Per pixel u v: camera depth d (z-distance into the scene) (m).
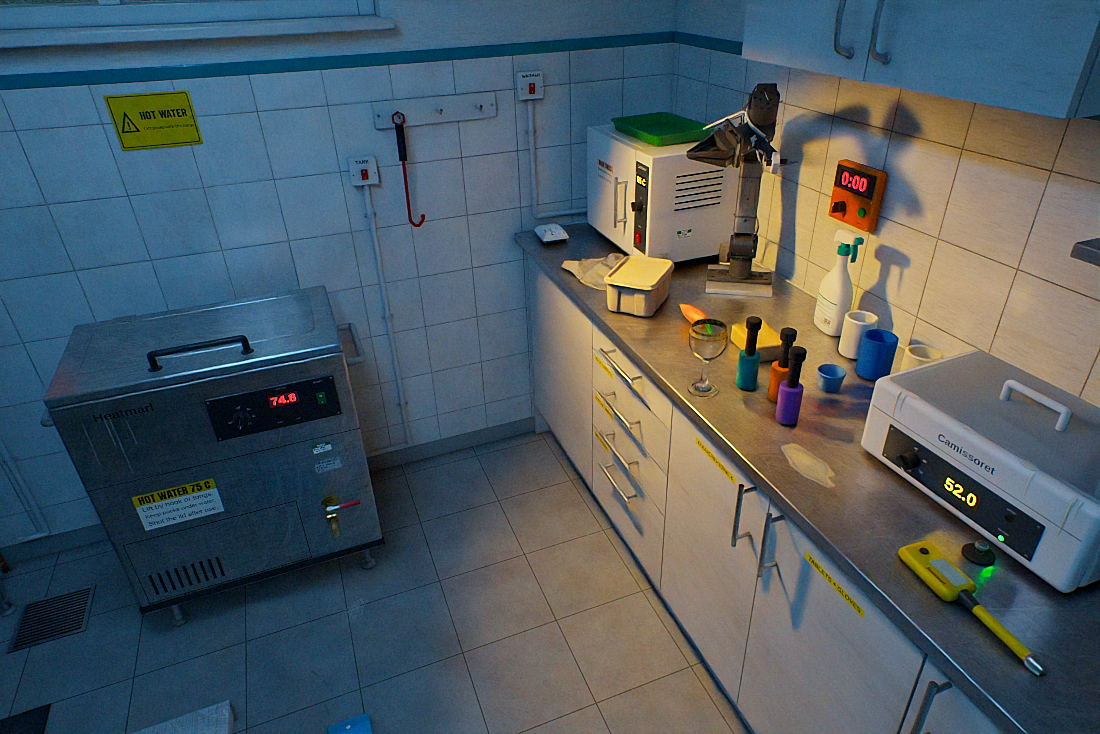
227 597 2.318
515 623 2.194
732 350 1.792
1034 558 1.122
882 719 1.252
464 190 2.439
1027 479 1.101
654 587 2.301
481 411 2.907
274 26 1.979
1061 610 1.086
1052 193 1.368
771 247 2.194
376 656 2.107
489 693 1.992
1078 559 1.060
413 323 2.605
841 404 1.572
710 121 2.359
